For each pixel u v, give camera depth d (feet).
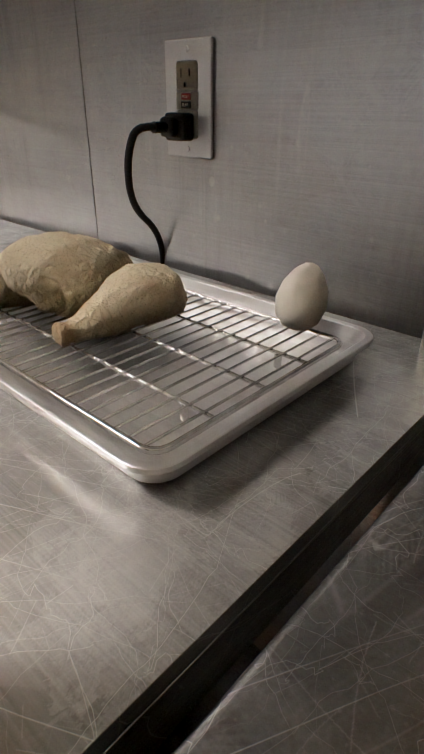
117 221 2.363
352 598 0.711
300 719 0.570
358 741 0.551
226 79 1.711
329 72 1.473
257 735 0.555
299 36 1.496
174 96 1.864
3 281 1.421
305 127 1.581
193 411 1.123
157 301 1.357
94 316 1.288
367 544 0.799
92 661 0.627
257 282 1.926
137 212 1.929
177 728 2.267
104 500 0.882
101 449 0.875
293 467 0.968
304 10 1.460
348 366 1.347
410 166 1.414
